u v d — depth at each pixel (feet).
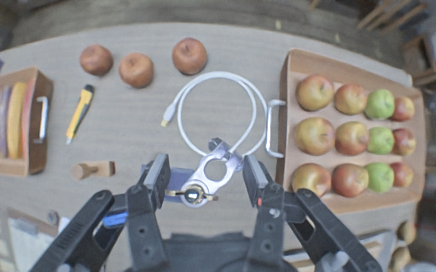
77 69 0.899
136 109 0.943
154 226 0.177
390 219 1.134
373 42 4.430
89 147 0.891
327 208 0.245
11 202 0.754
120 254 0.872
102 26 3.402
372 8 4.584
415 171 1.014
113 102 0.926
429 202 4.236
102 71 0.845
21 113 0.742
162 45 0.982
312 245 0.230
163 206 0.932
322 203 0.256
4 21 2.431
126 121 0.932
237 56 1.036
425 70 3.905
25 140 0.706
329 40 4.151
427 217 4.187
